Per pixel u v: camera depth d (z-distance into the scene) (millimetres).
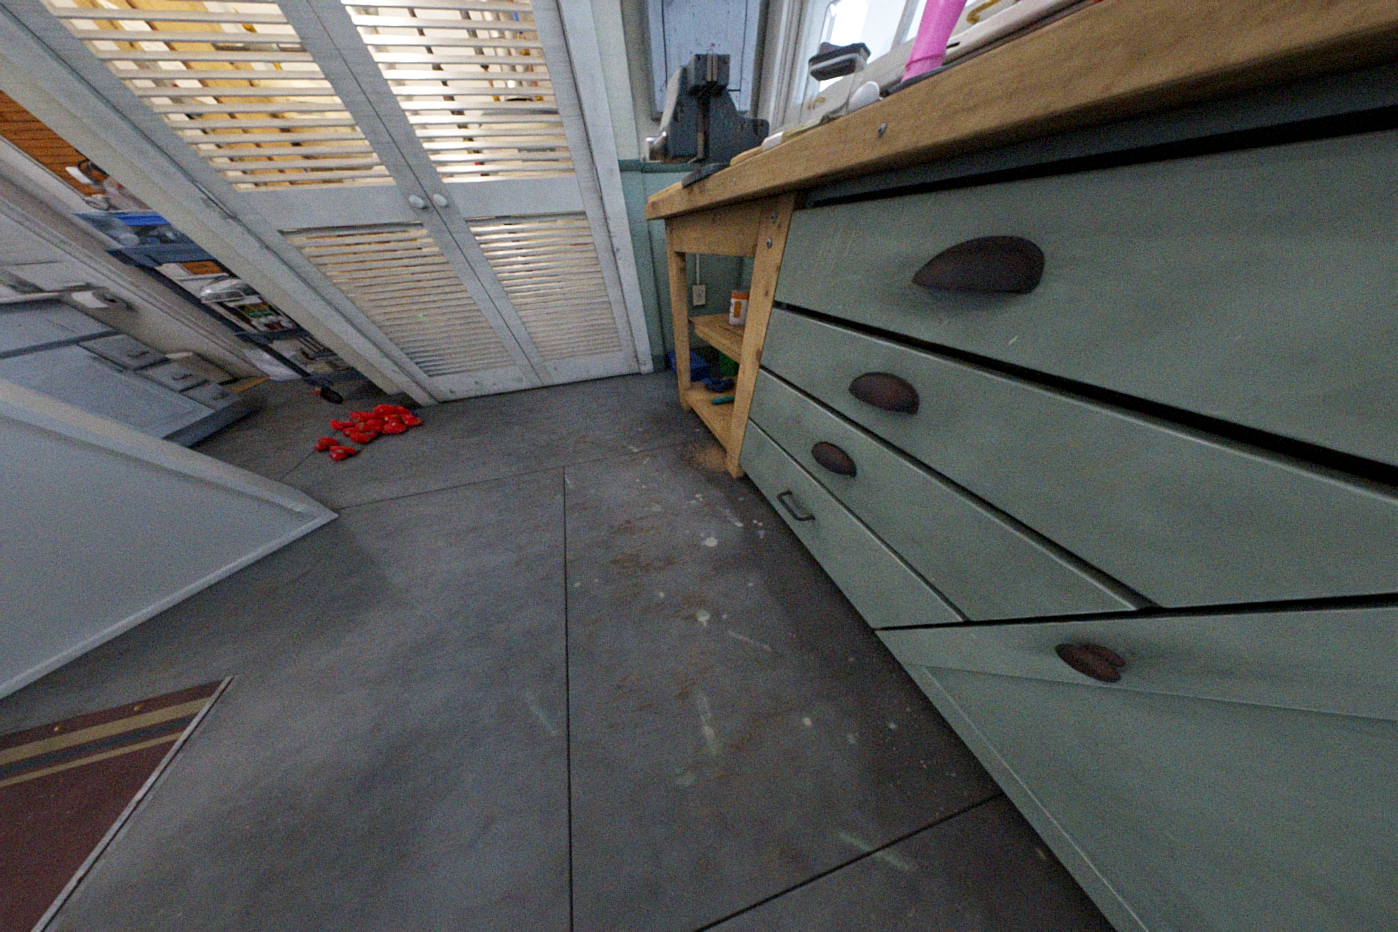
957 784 439
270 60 737
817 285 376
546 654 612
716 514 885
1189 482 167
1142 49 119
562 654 610
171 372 1408
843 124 237
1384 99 110
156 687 608
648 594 701
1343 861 164
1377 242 111
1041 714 295
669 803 442
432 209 1021
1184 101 135
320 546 882
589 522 891
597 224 1168
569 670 587
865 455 395
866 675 550
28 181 1422
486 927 370
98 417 714
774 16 858
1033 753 317
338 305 1178
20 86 688
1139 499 186
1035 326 204
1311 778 165
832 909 366
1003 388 232
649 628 640
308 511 904
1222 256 138
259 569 829
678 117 409
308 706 566
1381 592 131
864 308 324
